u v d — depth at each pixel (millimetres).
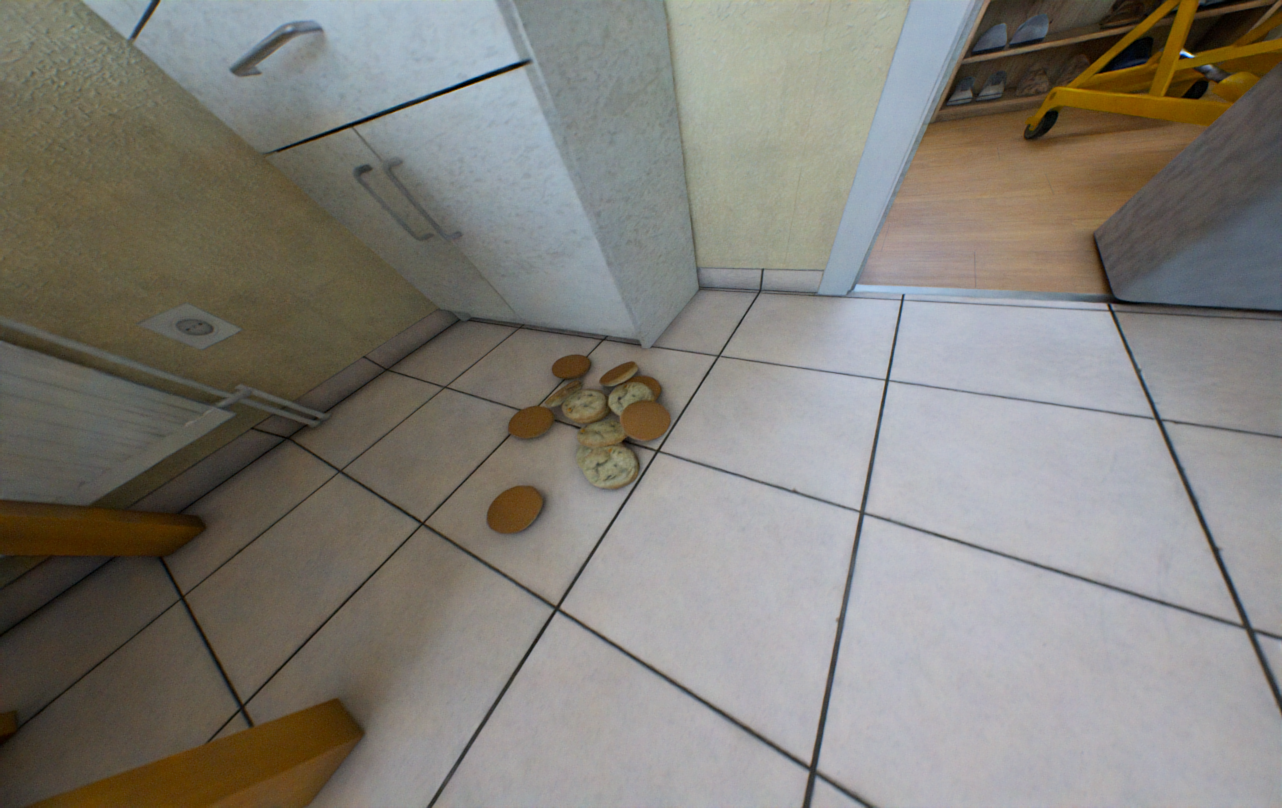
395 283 836
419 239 584
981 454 419
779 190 573
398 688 369
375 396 803
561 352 773
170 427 574
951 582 336
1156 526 335
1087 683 273
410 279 822
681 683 324
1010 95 1353
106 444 525
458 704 348
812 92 445
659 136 496
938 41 365
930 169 1088
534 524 476
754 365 613
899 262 751
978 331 561
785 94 458
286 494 625
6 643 517
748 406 549
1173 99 755
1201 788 231
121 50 459
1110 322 520
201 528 596
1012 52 1208
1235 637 274
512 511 474
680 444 523
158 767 252
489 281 678
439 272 727
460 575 446
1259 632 274
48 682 458
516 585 422
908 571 350
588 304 614
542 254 531
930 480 409
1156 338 484
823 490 427
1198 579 302
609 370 672
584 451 528
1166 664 272
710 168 583
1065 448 404
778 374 585
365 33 322
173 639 465
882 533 379
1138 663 275
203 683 415
